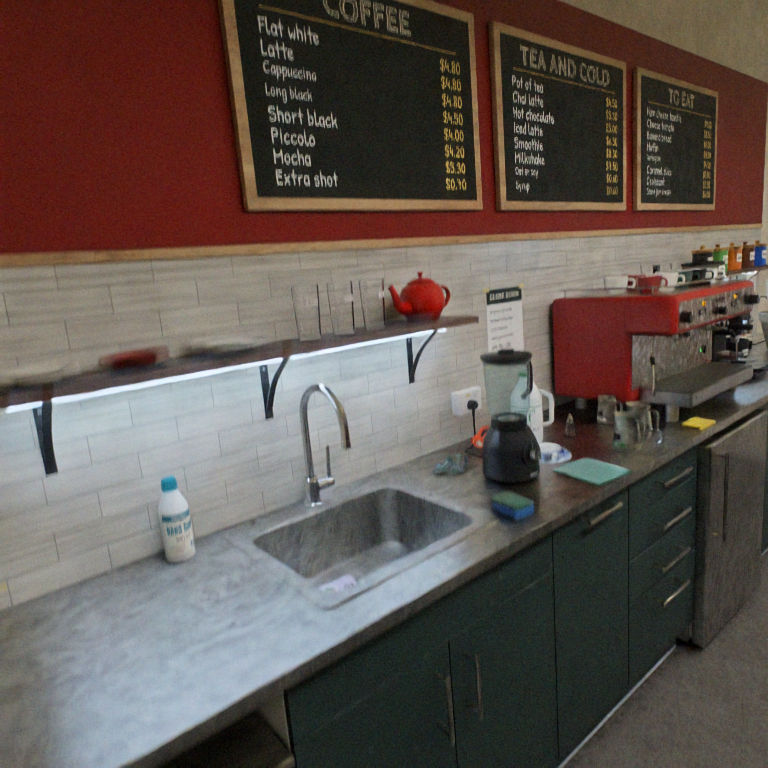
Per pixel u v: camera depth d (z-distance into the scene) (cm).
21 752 81.3
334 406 140.6
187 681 93.0
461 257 197.7
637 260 276.3
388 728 115.5
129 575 129.5
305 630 103.8
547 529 138.4
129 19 123.8
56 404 122.2
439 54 178.5
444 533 153.8
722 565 218.1
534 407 192.9
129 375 112.8
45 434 117.1
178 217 134.5
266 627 105.7
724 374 225.4
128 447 132.6
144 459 135.2
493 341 212.8
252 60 139.9
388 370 181.3
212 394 144.5
